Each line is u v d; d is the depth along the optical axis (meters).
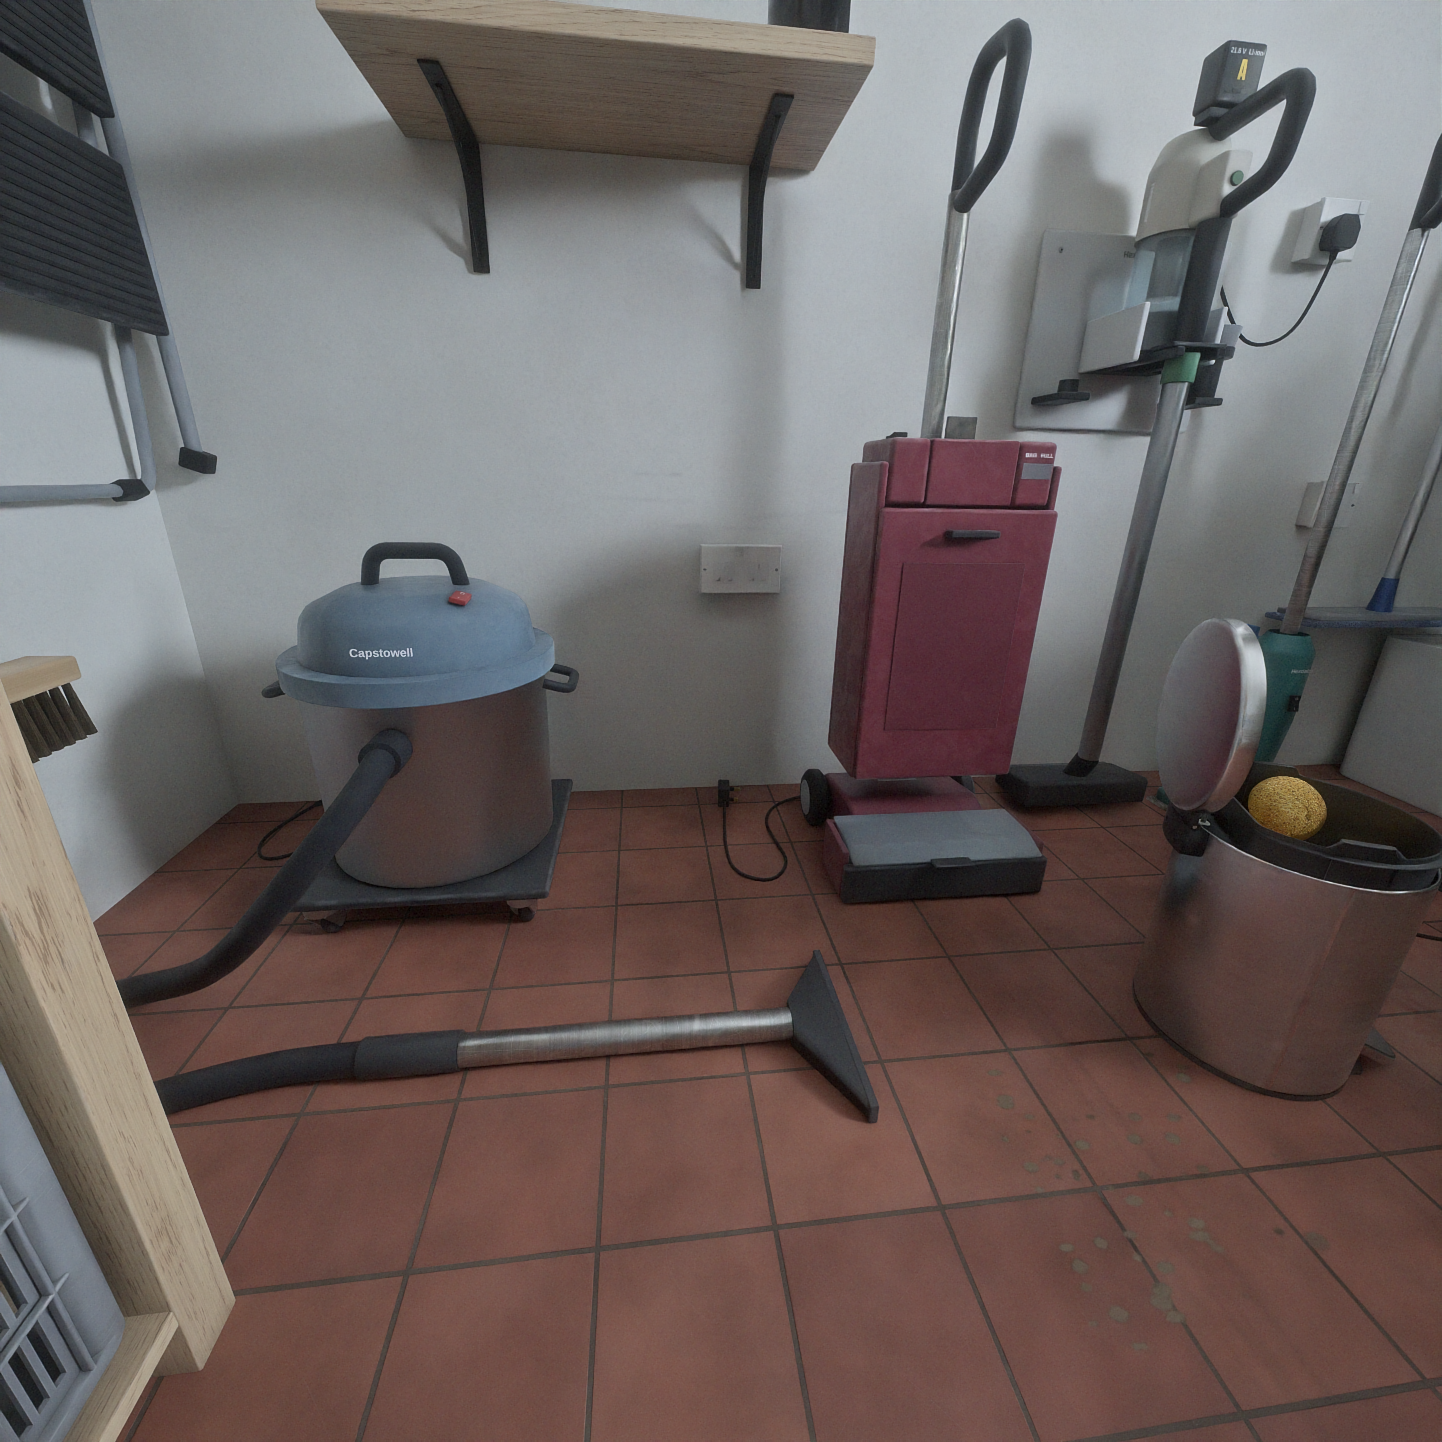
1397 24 1.007
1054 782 1.200
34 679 0.712
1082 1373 0.459
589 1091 0.661
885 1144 0.615
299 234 0.931
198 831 1.101
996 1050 0.719
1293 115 0.799
